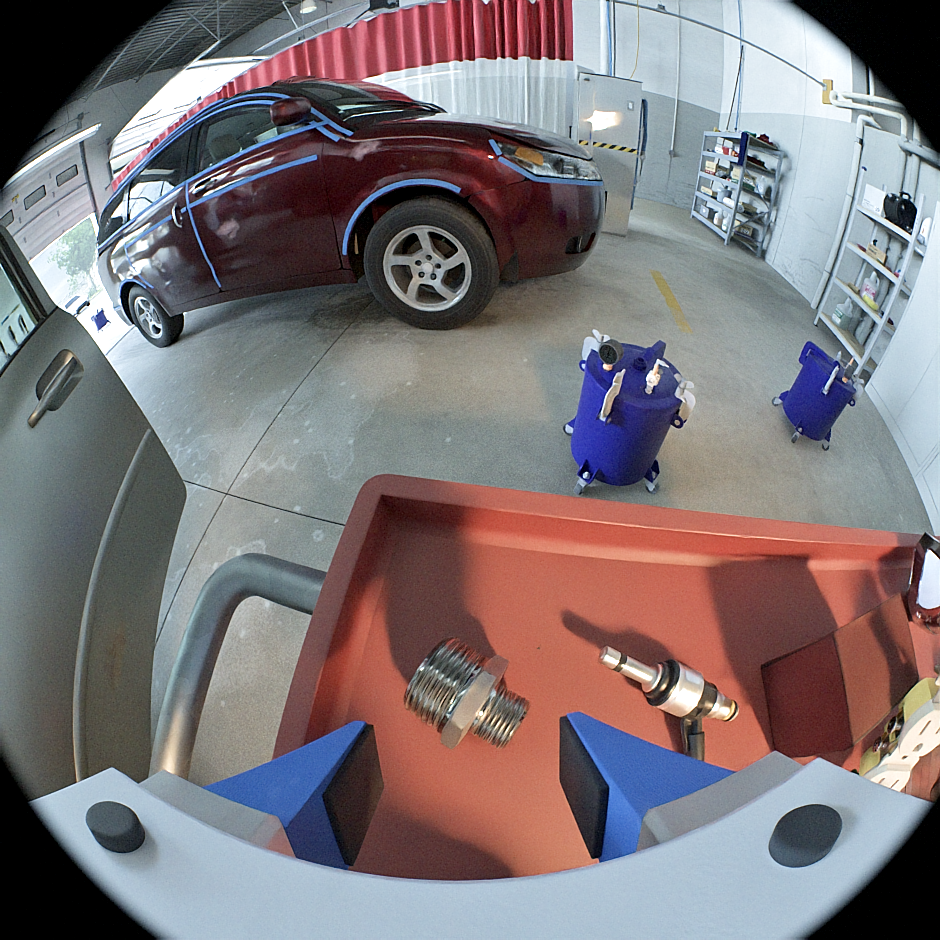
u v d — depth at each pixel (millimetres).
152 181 1592
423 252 1476
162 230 1272
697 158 4336
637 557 158
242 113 890
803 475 1143
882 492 1039
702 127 3735
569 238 1416
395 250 1502
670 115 3804
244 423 1443
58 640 239
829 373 991
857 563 135
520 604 149
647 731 110
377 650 138
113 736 284
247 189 1150
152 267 1499
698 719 101
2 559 148
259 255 1496
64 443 341
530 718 119
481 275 1493
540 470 1209
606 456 1014
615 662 113
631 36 2574
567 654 134
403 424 1369
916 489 1012
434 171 1113
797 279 2761
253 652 833
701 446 1256
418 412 1407
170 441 1418
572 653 134
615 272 2355
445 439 1311
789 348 1815
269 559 149
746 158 2440
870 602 119
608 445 981
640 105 1871
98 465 441
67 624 276
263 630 878
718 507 1082
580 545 163
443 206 1263
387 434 1340
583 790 50
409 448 1291
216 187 1114
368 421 1390
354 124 996
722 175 3331
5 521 169
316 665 113
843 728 56
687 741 99
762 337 1866
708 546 149
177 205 1160
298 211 1279
